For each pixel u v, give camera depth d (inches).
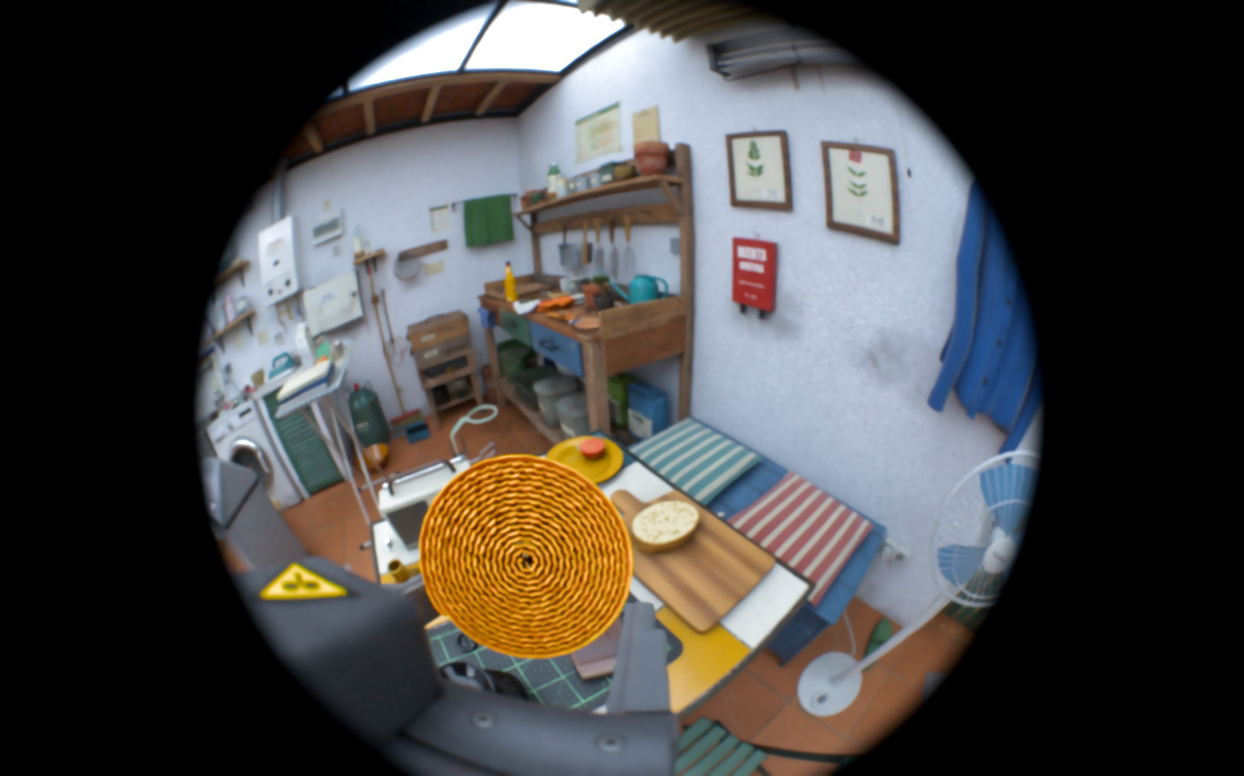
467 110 61.78
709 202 41.06
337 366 44.50
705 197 41.16
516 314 60.72
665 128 39.72
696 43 25.02
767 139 28.23
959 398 18.77
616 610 4.56
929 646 22.99
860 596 37.46
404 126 53.23
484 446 82.60
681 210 42.39
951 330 18.77
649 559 20.62
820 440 40.18
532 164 75.94
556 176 60.50
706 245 44.99
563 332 46.57
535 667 14.22
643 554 21.02
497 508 5.03
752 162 31.88
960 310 15.86
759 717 25.32
